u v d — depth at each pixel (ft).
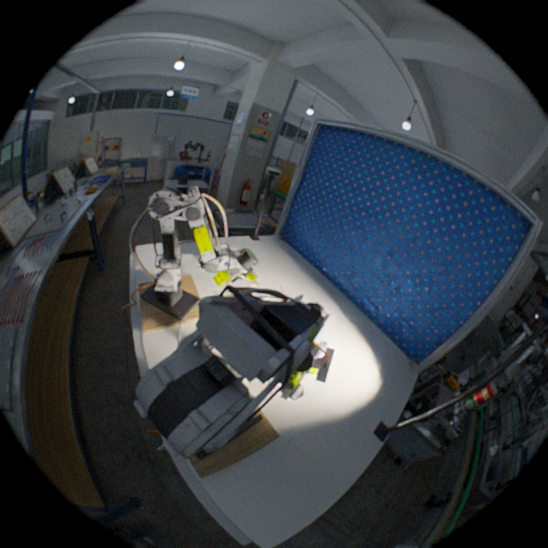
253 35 3.344
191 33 2.107
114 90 5.534
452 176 1.508
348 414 1.525
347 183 2.867
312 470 0.981
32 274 0.989
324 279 3.593
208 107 12.654
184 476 0.683
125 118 8.479
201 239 1.541
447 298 1.899
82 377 2.110
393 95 5.861
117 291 4.420
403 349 2.514
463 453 1.053
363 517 1.223
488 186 1.098
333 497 0.740
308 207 3.684
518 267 0.912
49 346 1.590
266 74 5.342
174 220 1.494
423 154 1.731
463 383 2.920
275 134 9.086
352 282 3.191
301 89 9.942
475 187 1.284
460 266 1.700
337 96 8.143
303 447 1.167
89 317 3.298
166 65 5.109
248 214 5.916
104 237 6.000
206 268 1.746
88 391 1.986
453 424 1.146
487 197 1.178
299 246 4.102
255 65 5.548
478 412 3.073
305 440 1.229
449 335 1.878
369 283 2.922
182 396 0.291
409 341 2.424
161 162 14.087
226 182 9.423
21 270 0.826
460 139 5.510
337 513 1.440
